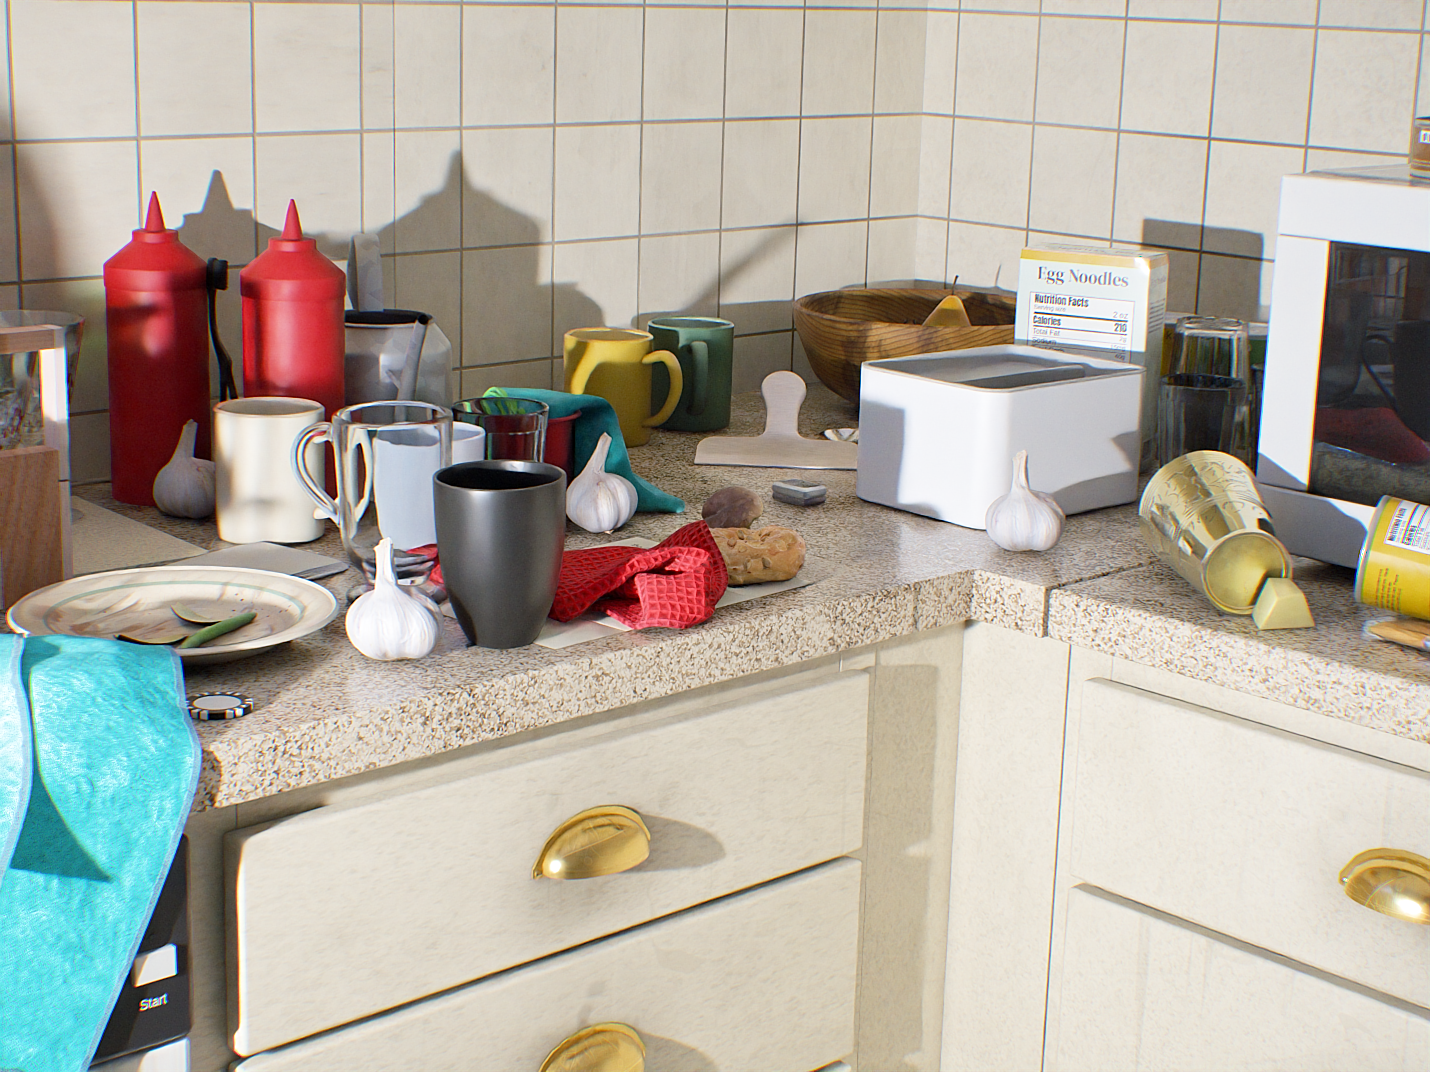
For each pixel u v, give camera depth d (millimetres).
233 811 1353
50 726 1254
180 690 1321
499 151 2141
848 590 1658
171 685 1320
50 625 1459
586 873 1497
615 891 1551
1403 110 2113
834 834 1694
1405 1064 1535
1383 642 1568
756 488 1973
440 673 1438
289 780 1335
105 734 1264
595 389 2097
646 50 2238
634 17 2220
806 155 2414
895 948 1805
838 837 1698
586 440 1876
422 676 1431
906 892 1802
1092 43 2349
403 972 1438
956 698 1798
